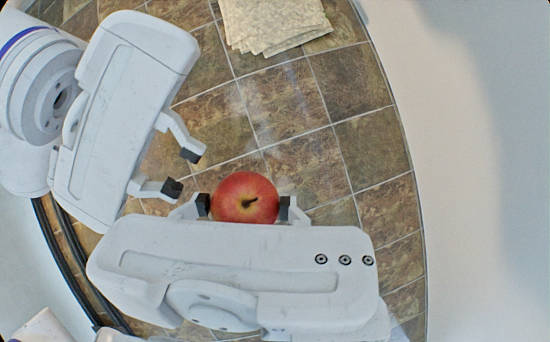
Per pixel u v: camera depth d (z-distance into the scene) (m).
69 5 0.391
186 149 0.166
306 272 0.121
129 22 0.105
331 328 0.093
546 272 0.137
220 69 0.438
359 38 0.429
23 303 0.358
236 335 0.527
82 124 0.127
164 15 0.416
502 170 0.212
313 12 0.386
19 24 0.072
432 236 0.454
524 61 0.127
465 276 0.335
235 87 0.444
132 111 0.135
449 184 0.349
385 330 0.095
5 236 0.386
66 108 0.140
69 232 0.463
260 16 0.393
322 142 0.460
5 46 0.065
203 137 0.457
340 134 0.458
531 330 0.144
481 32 0.167
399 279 0.508
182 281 0.100
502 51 0.151
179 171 0.466
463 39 0.201
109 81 0.124
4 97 0.073
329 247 0.134
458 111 0.271
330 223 0.483
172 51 0.126
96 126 0.134
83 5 0.396
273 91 0.446
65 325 0.484
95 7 0.400
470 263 0.316
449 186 0.351
